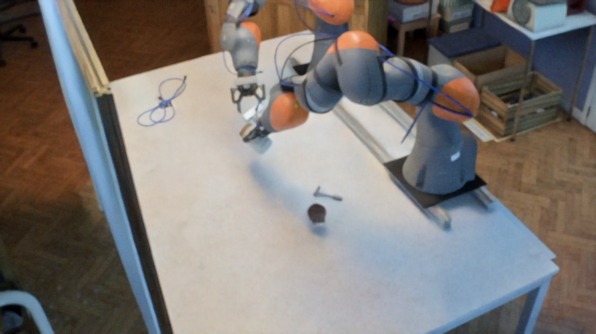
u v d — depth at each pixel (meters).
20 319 2.813
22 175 3.709
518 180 3.573
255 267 2.159
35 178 3.685
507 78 4.028
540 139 3.856
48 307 2.957
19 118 4.167
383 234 2.261
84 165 3.765
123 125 2.798
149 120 2.821
